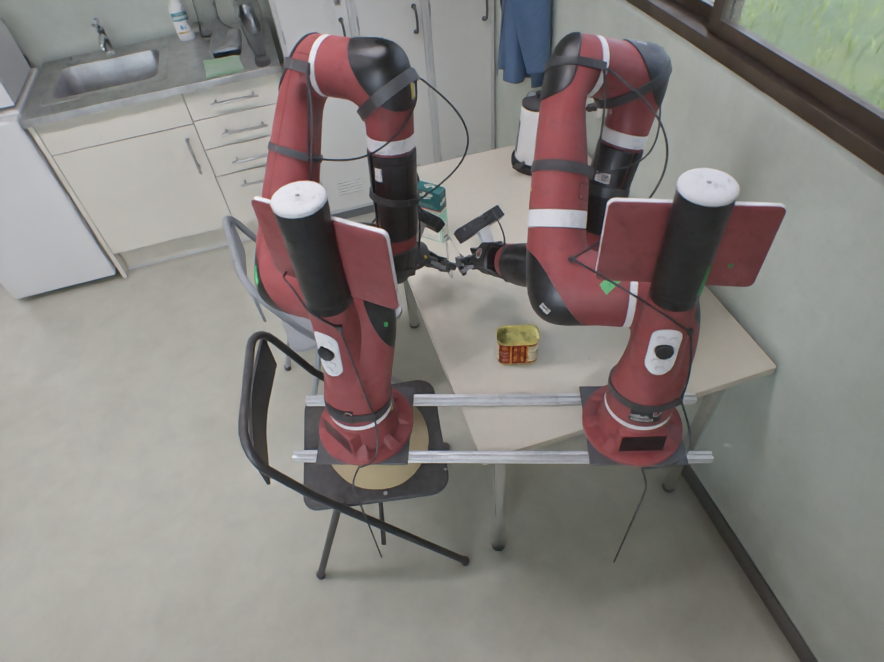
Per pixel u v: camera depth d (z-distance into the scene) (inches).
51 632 68.63
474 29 97.00
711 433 67.43
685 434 73.34
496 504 61.83
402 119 39.91
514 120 101.28
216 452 83.78
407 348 94.14
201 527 76.35
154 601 70.37
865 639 51.20
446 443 81.26
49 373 96.04
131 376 94.35
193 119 93.25
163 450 84.61
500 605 67.47
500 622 66.25
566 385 53.67
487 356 56.56
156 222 104.20
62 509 79.37
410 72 38.39
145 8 97.39
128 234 104.21
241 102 93.61
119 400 91.26
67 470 83.45
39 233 98.70
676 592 66.94
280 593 70.08
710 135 53.89
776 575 62.10
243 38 98.02
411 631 66.28
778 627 63.64
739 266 35.96
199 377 93.21
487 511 75.14
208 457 83.32
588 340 56.98
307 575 71.30
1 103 86.09
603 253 36.85
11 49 90.24
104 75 98.36
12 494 81.42
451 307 61.20
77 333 101.76
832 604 54.42
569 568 69.67
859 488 47.56
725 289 57.95
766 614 64.61
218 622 68.30
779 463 56.86
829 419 48.90
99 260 105.84
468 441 82.12
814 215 44.78
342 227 34.46
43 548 75.78
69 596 71.38
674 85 56.91
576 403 51.94
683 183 31.39
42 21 94.16
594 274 40.24
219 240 113.70
